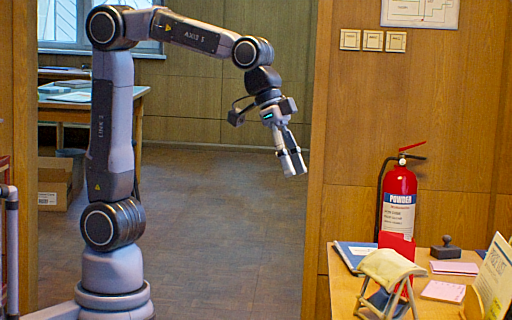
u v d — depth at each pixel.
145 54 8.496
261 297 4.436
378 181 3.621
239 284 4.622
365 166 3.724
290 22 8.378
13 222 1.455
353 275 2.469
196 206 6.300
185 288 4.519
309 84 8.470
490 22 3.589
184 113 8.593
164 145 8.643
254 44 1.439
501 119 3.651
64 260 4.894
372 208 3.755
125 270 1.620
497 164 3.685
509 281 1.947
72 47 8.674
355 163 3.724
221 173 7.530
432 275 2.503
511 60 3.611
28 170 3.813
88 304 1.612
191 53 8.486
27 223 3.844
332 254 2.666
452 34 3.606
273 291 4.536
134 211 1.638
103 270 1.607
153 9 1.516
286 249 5.315
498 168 3.692
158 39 1.524
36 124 3.892
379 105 3.675
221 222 5.883
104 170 1.595
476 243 3.755
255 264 4.984
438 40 3.614
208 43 1.478
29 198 3.848
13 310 1.481
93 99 1.591
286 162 1.426
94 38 1.562
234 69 8.488
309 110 8.515
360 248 2.685
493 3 3.575
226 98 8.541
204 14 8.413
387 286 1.994
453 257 2.676
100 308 1.605
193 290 4.494
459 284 2.402
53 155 7.995
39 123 8.264
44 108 5.728
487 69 3.622
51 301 4.239
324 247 3.797
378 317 2.145
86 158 1.611
